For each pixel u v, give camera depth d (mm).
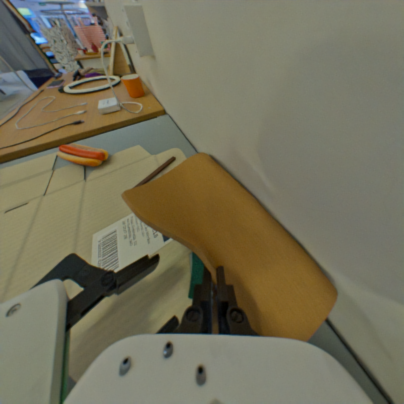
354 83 65
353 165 77
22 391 68
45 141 407
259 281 135
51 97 697
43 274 177
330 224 103
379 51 55
